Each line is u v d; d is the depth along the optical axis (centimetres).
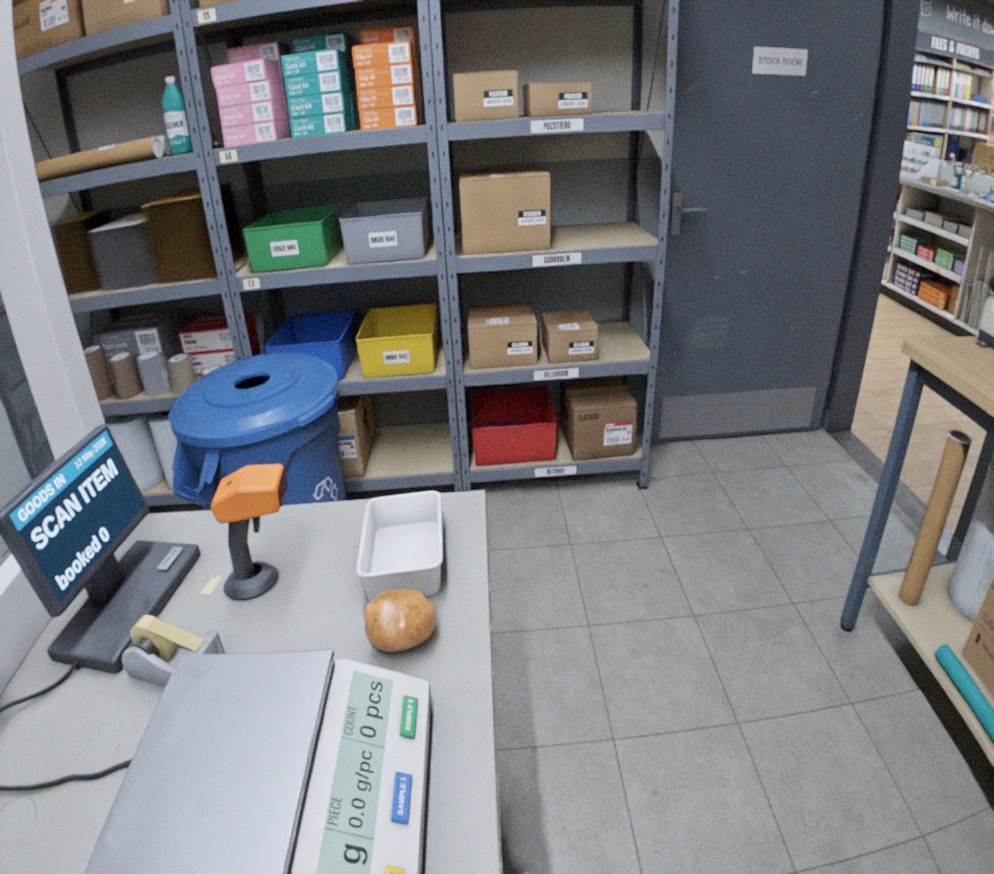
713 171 235.9
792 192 240.2
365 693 61.5
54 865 50.1
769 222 245.4
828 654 175.1
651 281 267.4
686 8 209.6
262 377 212.1
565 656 183.5
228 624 79.7
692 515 239.8
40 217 77.6
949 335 395.1
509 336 229.1
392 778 55.0
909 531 219.9
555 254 212.8
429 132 193.4
